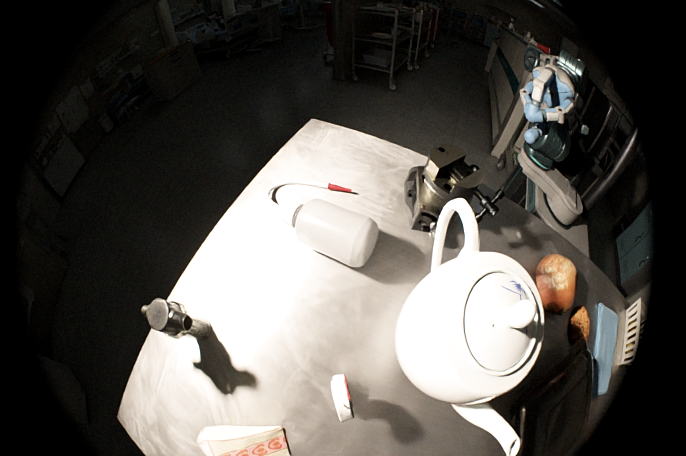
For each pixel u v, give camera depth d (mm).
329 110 1877
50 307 905
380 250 311
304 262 308
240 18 2488
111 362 888
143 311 187
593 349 179
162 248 1302
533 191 520
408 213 326
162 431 183
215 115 2029
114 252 1309
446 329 128
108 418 638
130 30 1652
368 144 410
